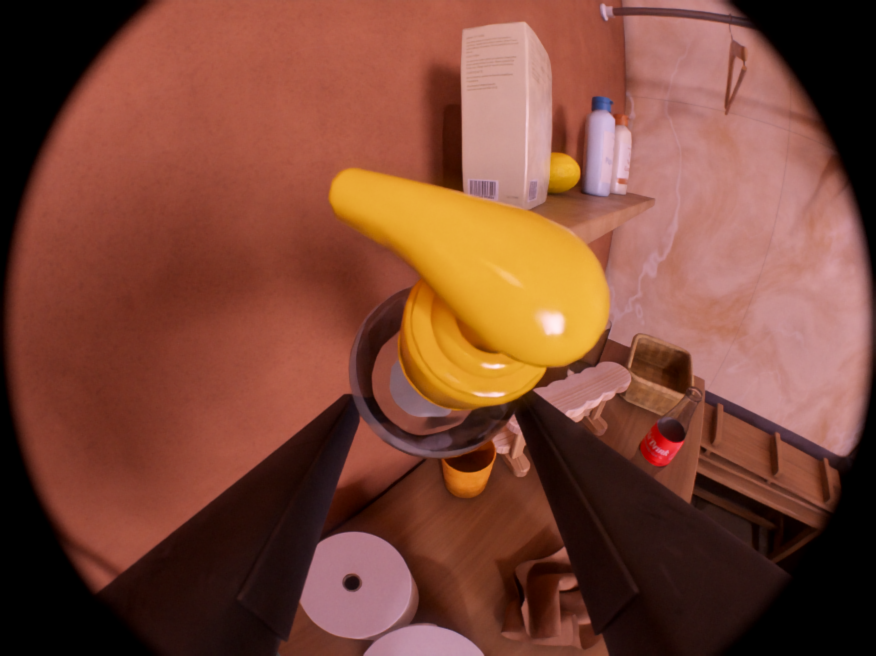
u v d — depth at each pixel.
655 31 0.487
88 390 0.109
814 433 0.499
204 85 0.109
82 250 0.090
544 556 0.291
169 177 0.120
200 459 0.191
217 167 0.142
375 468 0.385
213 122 0.126
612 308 1.081
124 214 0.106
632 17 0.505
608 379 0.434
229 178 0.151
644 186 0.804
